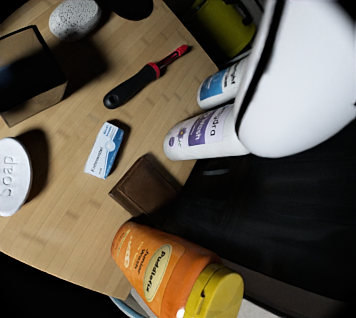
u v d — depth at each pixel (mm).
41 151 257
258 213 1391
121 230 301
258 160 1657
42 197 255
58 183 268
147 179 322
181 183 393
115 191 304
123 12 327
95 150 283
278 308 225
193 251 182
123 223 320
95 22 283
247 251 1276
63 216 269
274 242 1185
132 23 344
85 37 295
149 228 264
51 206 261
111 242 307
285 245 1125
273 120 59
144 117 352
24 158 223
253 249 1255
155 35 373
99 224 298
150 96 361
